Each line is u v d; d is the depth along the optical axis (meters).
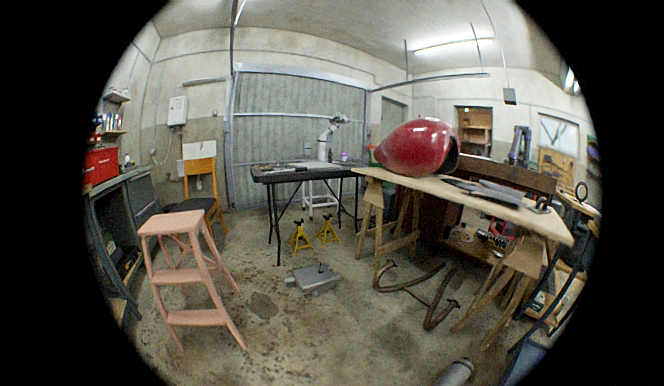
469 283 1.009
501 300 0.732
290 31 1.811
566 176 0.964
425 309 0.859
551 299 0.365
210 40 1.228
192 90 1.414
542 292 0.451
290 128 2.376
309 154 2.607
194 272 0.523
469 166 1.044
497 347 0.393
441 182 0.875
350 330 0.753
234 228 1.754
